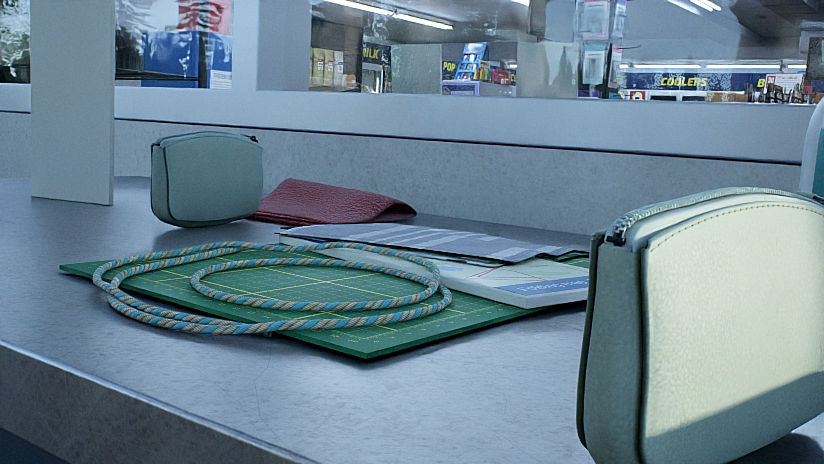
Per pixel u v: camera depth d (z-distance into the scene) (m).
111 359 0.286
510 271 0.453
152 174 0.600
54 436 0.283
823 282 0.231
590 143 0.789
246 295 0.383
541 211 0.798
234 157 0.658
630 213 0.187
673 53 11.176
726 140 0.714
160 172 0.598
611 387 0.184
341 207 0.740
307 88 1.135
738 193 0.218
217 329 0.321
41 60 0.766
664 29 10.293
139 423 0.252
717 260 0.194
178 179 0.605
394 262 0.463
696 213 0.194
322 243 0.504
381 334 0.326
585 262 0.547
